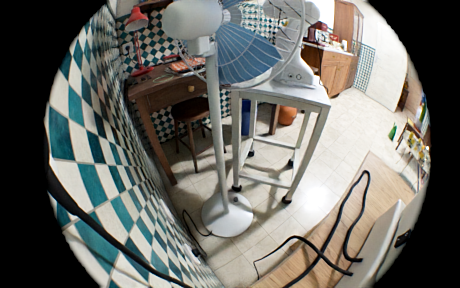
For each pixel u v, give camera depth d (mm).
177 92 747
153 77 724
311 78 574
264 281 143
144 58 901
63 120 78
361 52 2366
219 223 874
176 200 1008
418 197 71
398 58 1460
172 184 1078
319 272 141
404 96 2340
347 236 168
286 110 1521
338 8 1508
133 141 533
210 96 410
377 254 88
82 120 130
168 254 249
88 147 134
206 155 1327
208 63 346
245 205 974
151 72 821
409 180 963
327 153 1336
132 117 765
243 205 972
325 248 162
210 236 835
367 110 2103
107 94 299
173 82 666
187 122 966
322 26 1201
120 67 704
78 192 80
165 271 173
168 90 709
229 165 1249
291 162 1208
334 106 2063
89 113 159
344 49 1651
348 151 1352
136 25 543
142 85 644
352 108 2081
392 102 2156
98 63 231
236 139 748
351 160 1261
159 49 931
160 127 1335
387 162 1207
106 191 145
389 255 64
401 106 2529
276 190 1076
